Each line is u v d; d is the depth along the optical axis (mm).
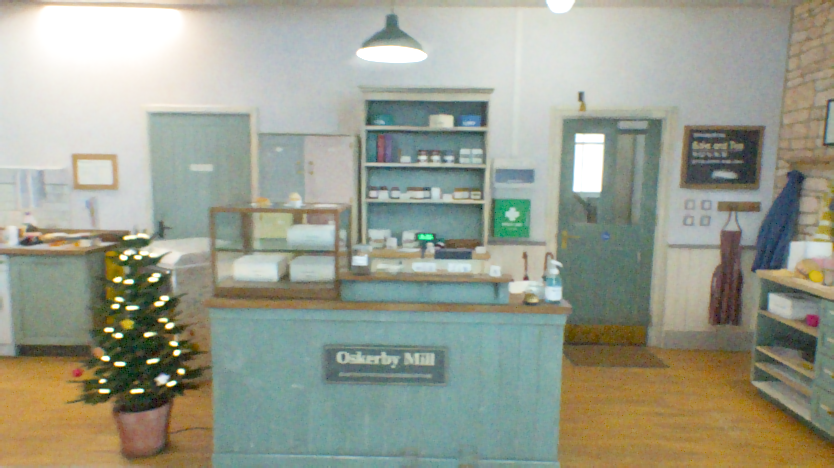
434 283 2620
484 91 4329
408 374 2661
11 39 4708
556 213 4776
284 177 4260
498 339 2643
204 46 4677
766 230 4443
